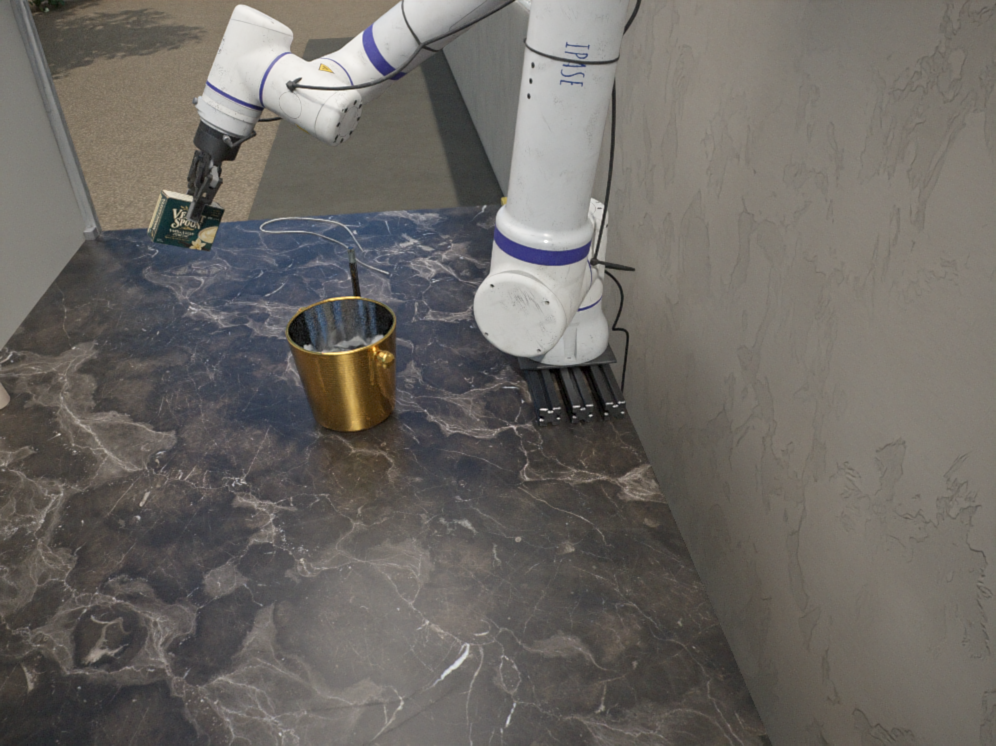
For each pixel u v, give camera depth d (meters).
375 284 1.774
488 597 1.022
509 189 1.109
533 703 0.891
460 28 1.110
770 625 1.425
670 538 1.109
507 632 0.975
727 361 1.515
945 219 0.858
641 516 1.147
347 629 0.979
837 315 1.105
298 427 1.330
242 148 5.319
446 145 5.239
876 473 1.043
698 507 1.754
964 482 0.868
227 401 1.394
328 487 1.203
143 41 8.807
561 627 0.981
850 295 1.066
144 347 1.551
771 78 1.223
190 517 1.147
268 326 1.618
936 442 0.912
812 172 1.132
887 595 1.040
